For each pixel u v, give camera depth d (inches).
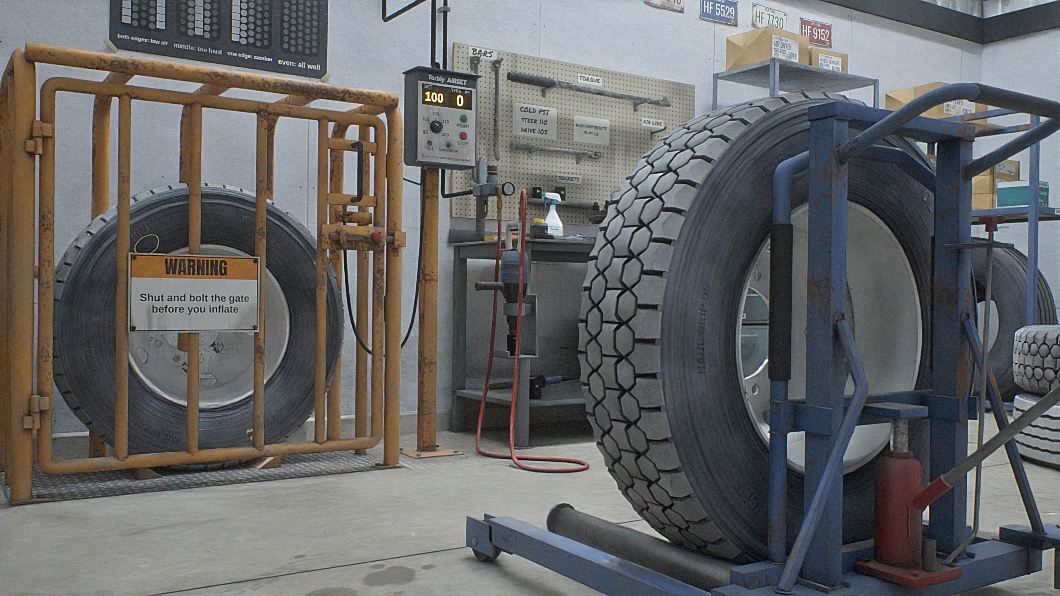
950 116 235.07
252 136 159.86
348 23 168.95
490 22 184.97
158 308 122.17
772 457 71.20
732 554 73.34
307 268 142.03
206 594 81.32
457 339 177.92
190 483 126.76
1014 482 136.20
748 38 208.85
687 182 70.78
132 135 149.50
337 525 105.89
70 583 83.84
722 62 219.04
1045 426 147.42
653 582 70.85
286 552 94.70
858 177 79.65
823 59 215.85
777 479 70.97
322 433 134.84
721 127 73.57
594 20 198.76
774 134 73.92
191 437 125.01
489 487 127.74
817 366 70.17
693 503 70.75
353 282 170.12
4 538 98.54
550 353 193.77
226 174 157.58
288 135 163.25
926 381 85.67
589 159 197.24
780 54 207.26
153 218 130.01
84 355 125.50
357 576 87.04
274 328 143.78
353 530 103.77
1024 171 264.71
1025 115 264.59
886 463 73.52
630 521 109.73
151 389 131.16
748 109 74.81
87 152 145.99
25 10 141.12
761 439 74.55
